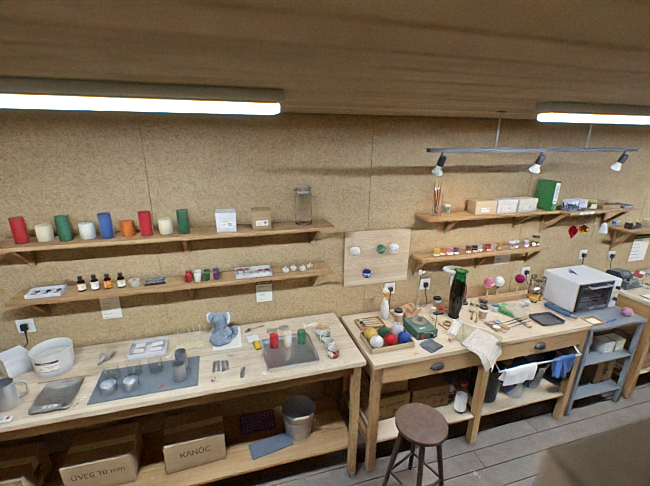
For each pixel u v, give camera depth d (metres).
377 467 2.363
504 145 2.525
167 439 2.057
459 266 2.752
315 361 1.973
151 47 0.466
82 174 1.837
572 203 2.605
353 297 2.559
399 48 0.454
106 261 2.002
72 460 1.919
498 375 2.512
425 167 2.398
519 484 2.261
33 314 1.979
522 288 3.027
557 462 0.212
